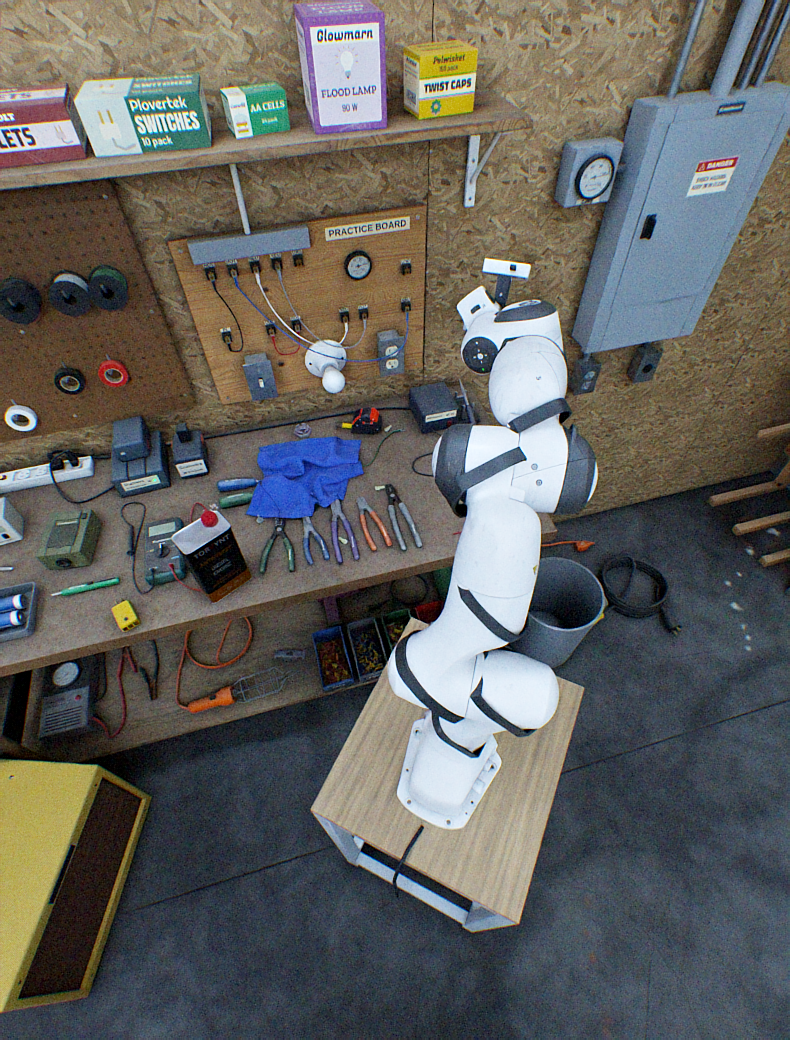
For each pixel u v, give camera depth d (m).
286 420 1.592
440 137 0.968
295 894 1.613
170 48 0.930
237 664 1.886
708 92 1.202
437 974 1.493
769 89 1.203
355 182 1.167
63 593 1.218
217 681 1.848
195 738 1.905
